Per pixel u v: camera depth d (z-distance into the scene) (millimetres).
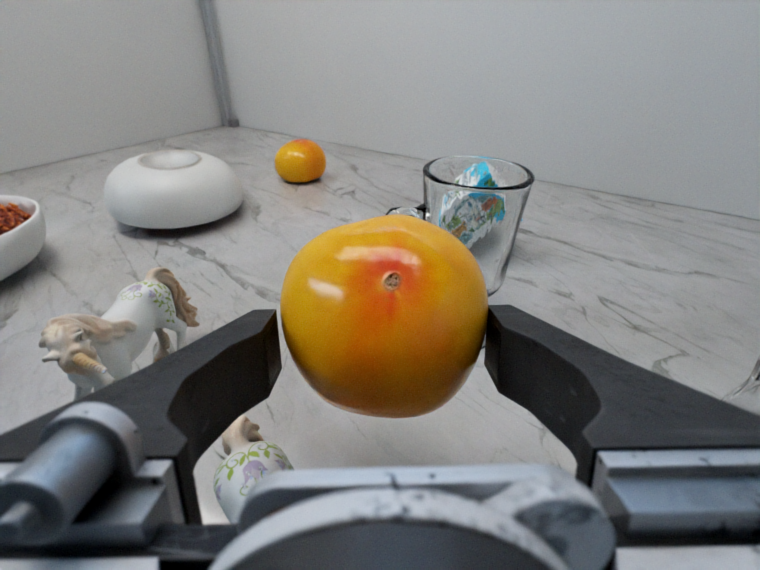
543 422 122
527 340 124
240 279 403
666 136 557
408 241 134
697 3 484
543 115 627
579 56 569
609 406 89
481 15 610
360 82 769
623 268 431
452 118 706
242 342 126
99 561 64
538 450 245
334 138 862
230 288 390
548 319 354
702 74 510
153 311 259
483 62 639
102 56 743
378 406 132
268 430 254
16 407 267
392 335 123
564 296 385
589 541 52
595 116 591
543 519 51
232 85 950
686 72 517
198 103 930
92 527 65
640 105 557
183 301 299
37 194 593
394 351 123
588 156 620
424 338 123
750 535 67
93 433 69
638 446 76
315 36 776
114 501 69
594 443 77
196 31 878
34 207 425
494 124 673
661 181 584
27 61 657
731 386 290
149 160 492
